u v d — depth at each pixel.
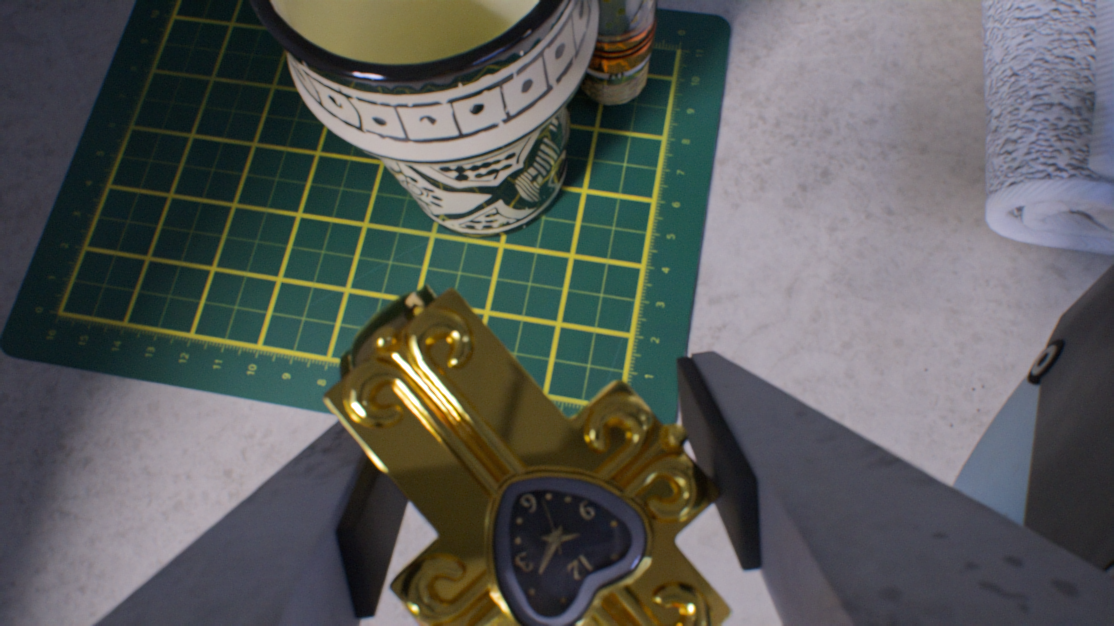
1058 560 0.053
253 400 0.268
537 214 0.276
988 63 0.271
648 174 0.284
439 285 0.276
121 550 0.257
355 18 0.223
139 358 0.274
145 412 0.271
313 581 0.064
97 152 0.300
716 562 0.246
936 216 0.275
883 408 0.257
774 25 0.302
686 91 0.293
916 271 0.270
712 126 0.288
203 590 0.061
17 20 0.324
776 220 0.278
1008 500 0.114
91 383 0.275
